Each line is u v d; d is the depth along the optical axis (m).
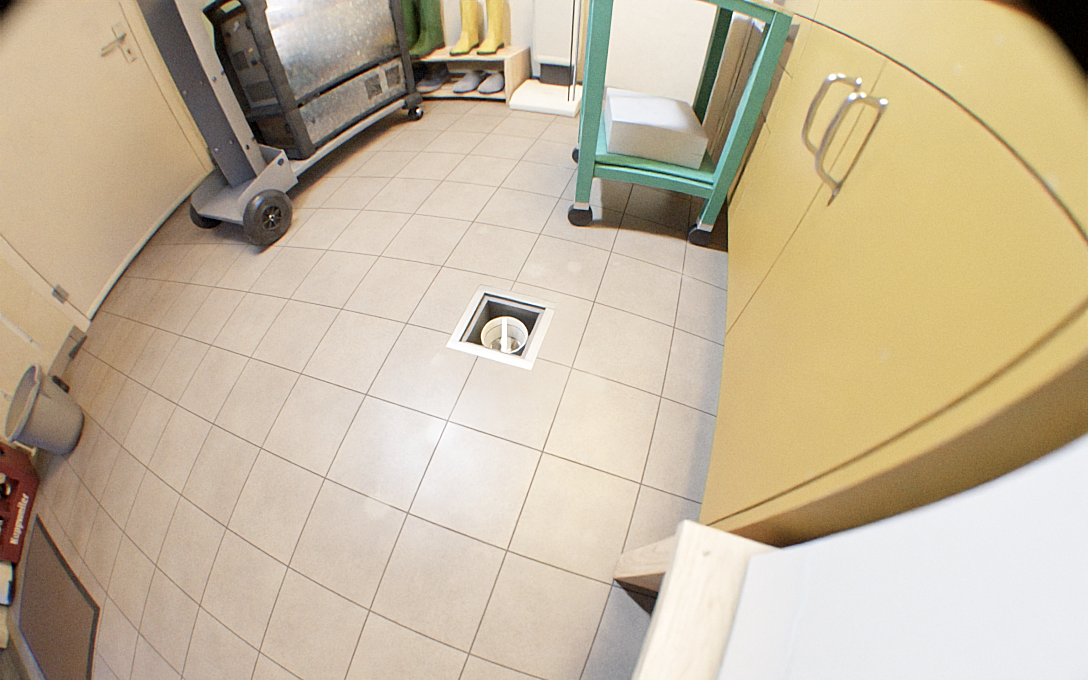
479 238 0.961
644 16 0.883
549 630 0.637
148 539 0.683
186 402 0.813
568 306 0.871
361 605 0.652
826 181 0.282
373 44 0.839
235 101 0.653
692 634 0.324
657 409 0.778
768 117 0.520
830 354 0.293
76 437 0.758
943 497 0.178
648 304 0.875
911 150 0.145
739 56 0.629
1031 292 0.064
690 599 0.336
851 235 0.262
